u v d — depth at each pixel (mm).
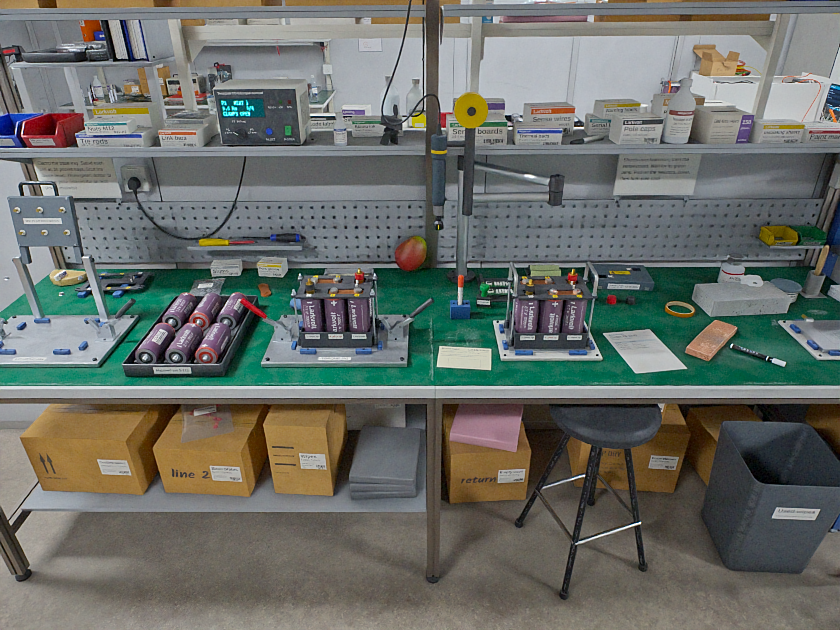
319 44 5815
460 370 1598
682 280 2066
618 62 5866
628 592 1921
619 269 2077
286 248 2057
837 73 5190
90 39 5502
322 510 1936
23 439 1899
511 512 2215
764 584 1942
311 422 1852
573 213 2083
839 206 2087
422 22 1796
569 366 1610
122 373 1599
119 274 2102
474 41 1926
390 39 5786
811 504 1793
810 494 1771
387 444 2069
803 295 1953
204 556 2056
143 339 1685
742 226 2100
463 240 2012
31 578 1986
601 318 1838
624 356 1650
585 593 1919
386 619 1846
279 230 2127
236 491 1974
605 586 1940
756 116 2032
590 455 1765
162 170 2071
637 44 5784
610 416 1694
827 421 2263
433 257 2164
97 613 1873
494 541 2101
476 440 2157
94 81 5652
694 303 1918
